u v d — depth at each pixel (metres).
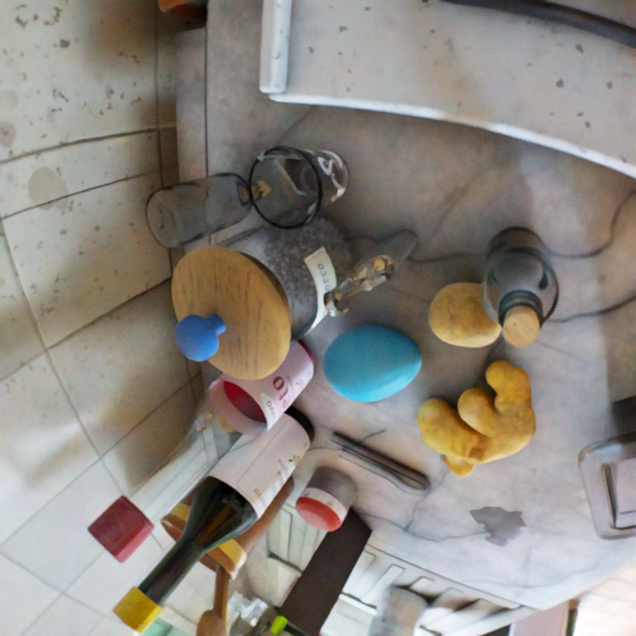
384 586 0.554
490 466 0.291
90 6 0.160
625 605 1.333
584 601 1.499
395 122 0.197
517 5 0.079
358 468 0.387
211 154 0.276
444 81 0.113
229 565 0.352
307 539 0.587
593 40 0.077
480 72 0.105
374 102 0.131
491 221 0.199
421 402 0.296
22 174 0.179
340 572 0.385
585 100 0.090
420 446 0.322
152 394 0.378
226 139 0.262
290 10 0.121
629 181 0.142
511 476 0.284
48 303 0.231
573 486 0.253
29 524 0.251
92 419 0.305
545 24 0.083
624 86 0.079
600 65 0.080
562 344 0.209
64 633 0.308
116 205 0.259
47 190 0.200
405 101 0.125
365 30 0.116
